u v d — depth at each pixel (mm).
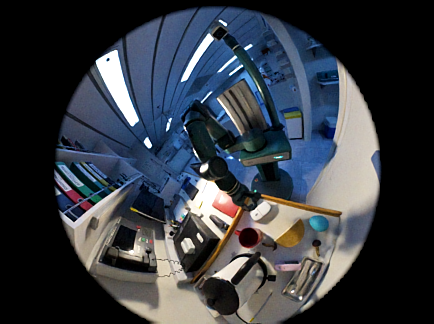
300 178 749
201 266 291
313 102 496
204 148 200
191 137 200
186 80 1035
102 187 165
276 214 278
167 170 2054
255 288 80
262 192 828
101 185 164
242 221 362
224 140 403
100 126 267
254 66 159
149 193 728
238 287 76
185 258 291
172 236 499
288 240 169
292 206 247
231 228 334
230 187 219
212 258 274
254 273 126
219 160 208
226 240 324
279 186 726
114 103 279
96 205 84
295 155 941
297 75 295
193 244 333
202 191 721
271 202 325
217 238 346
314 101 473
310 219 152
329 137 524
